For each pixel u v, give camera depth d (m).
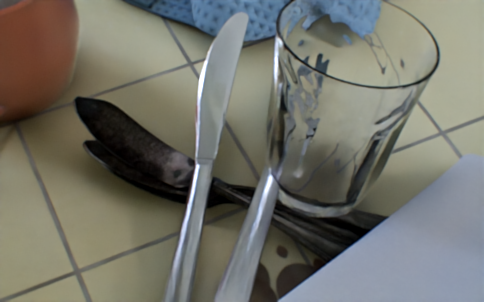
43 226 0.472
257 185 0.489
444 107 0.524
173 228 0.472
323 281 0.398
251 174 0.493
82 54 0.548
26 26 0.460
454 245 0.411
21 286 0.450
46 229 0.470
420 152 0.504
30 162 0.497
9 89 0.481
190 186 0.462
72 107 0.522
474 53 0.551
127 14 0.569
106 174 0.493
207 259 0.460
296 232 0.457
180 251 0.444
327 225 0.467
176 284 0.436
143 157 0.477
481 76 0.540
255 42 0.555
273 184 0.456
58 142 0.506
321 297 0.389
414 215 0.431
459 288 0.379
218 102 0.485
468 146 0.507
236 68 0.494
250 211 0.440
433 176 0.494
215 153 0.470
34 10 0.459
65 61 0.496
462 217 0.428
